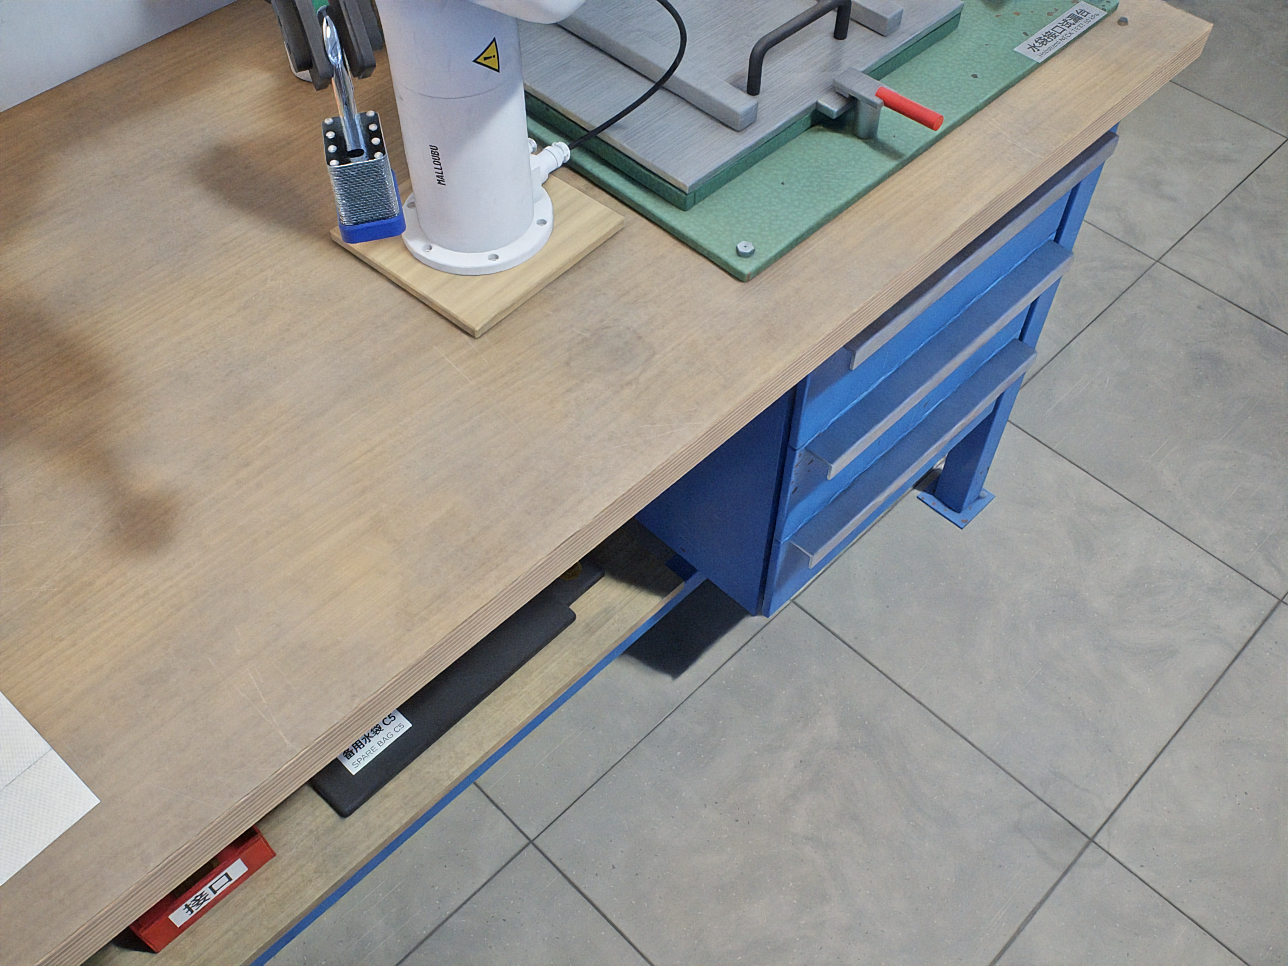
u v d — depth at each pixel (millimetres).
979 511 1823
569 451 874
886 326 1066
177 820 709
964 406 1431
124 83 1136
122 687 761
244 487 854
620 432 885
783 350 934
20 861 693
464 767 1382
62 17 1104
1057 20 1181
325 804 1354
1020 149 1081
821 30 1117
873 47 1101
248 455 871
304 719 748
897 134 1074
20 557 819
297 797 1359
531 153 1075
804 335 944
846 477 1337
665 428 888
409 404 900
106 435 882
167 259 993
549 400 903
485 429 886
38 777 724
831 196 1023
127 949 1259
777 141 1051
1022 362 1473
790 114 1042
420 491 853
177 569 813
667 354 931
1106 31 1192
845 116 1089
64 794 718
